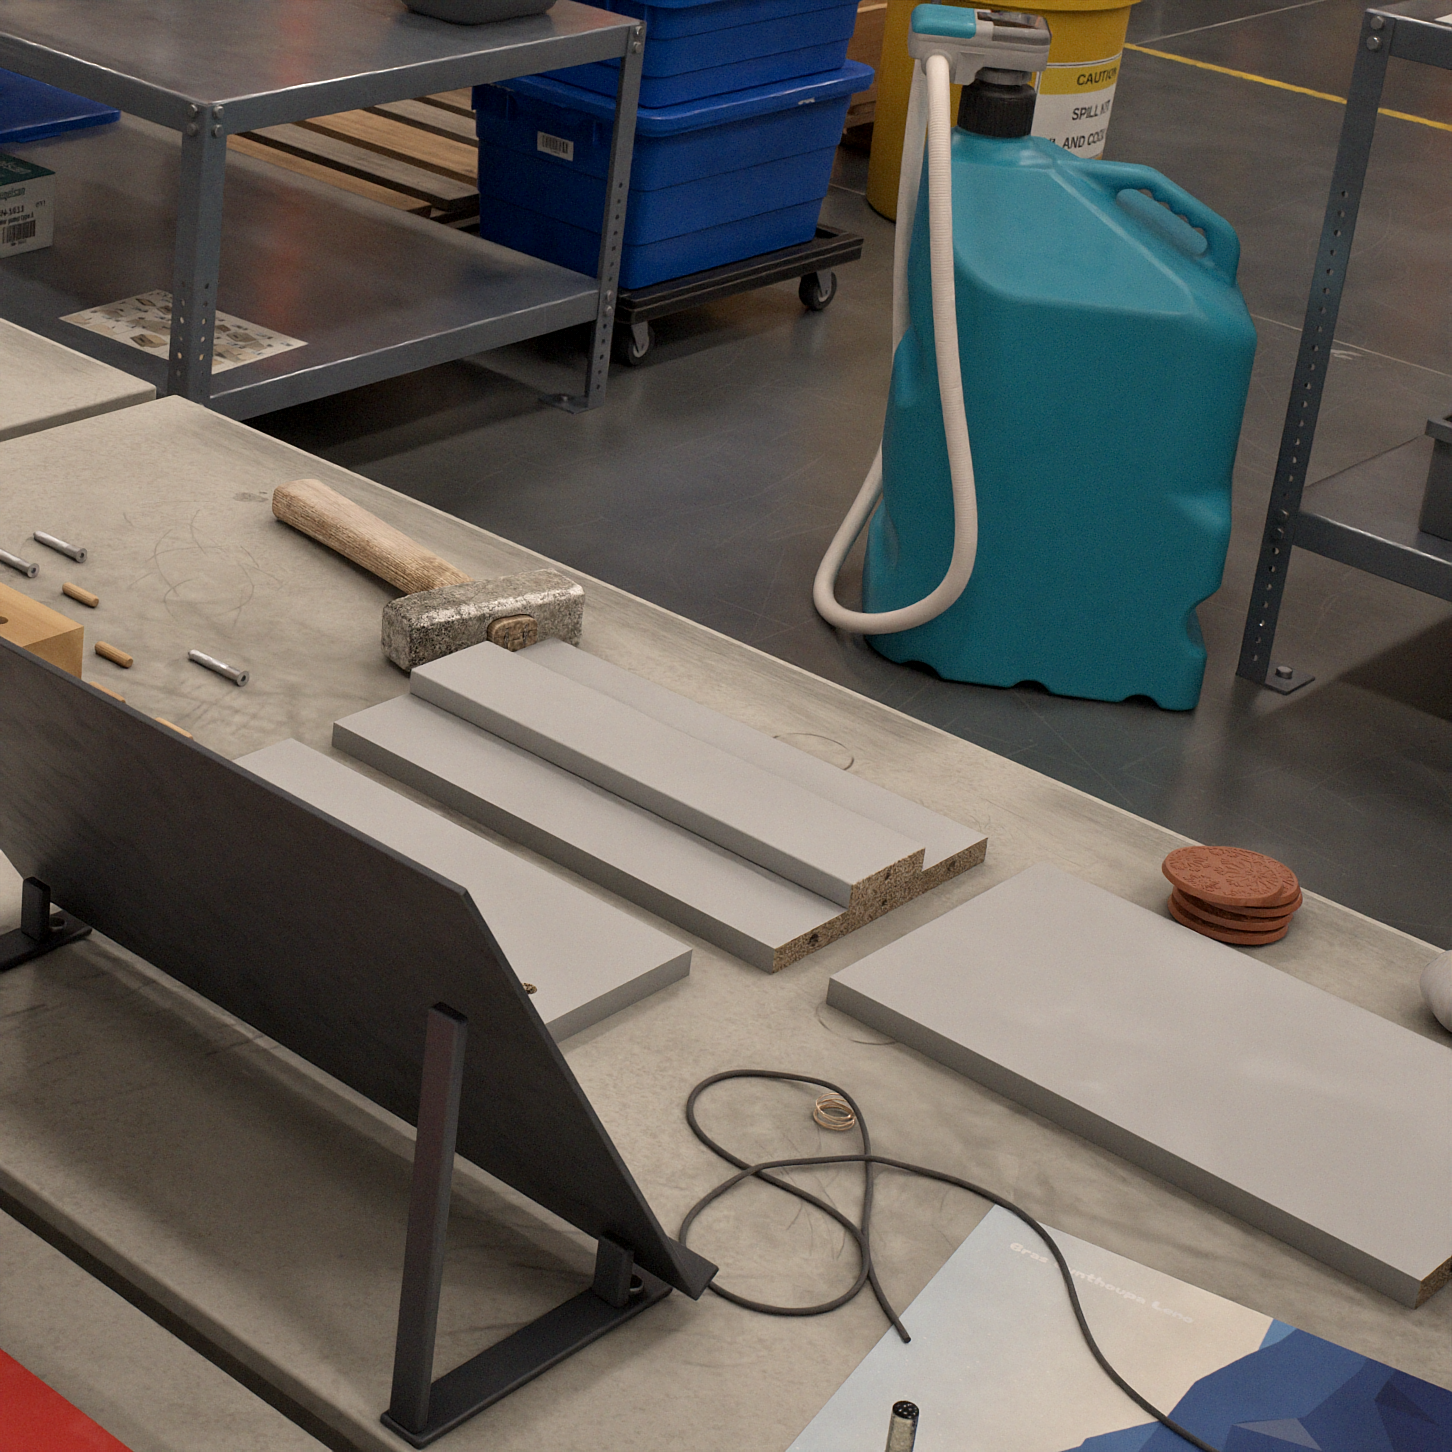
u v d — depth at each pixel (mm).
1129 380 3859
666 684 1978
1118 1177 1498
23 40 4342
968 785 1874
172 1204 1426
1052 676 4005
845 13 5211
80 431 2317
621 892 1719
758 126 5121
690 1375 1337
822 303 5426
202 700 1912
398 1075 1423
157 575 2082
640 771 1792
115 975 1608
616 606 2086
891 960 1643
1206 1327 1392
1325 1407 1345
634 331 5050
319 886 1270
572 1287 1388
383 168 5559
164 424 2342
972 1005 1606
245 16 4557
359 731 1851
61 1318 1344
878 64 6209
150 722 1262
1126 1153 1511
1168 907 1744
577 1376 1331
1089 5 5682
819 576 4259
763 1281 1402
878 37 6180
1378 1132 1521
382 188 5443
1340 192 3881
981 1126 1531
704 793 1772
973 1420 1321
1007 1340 1373
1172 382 3850
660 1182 1468
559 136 5062
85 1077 1518
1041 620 3982
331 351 4473
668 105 4961
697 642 2041
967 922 1687
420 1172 1245
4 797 1537
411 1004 1313
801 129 5214
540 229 5157
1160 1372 1359
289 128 5762
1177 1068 1563
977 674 4021
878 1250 1430
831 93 5187
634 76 4719
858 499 4349
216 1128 1485
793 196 5277
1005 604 3983
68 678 1295
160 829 1376
